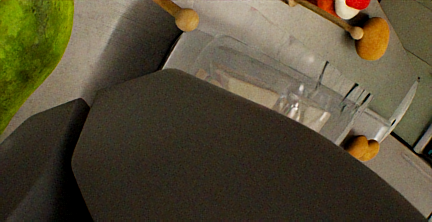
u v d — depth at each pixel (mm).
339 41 511
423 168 1790
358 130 831
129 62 302
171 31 310
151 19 289
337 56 535
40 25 173
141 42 297
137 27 285
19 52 173
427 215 1725
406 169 1855
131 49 295
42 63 192
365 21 504
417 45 2032
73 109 58
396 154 1908
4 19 159
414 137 1981
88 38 262
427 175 1718
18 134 55
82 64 273
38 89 259
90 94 296
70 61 264
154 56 316
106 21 263
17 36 167
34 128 55
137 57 304
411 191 1814
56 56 201
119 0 259
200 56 273
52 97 272
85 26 254
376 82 725
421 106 1976
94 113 53
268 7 369
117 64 295
